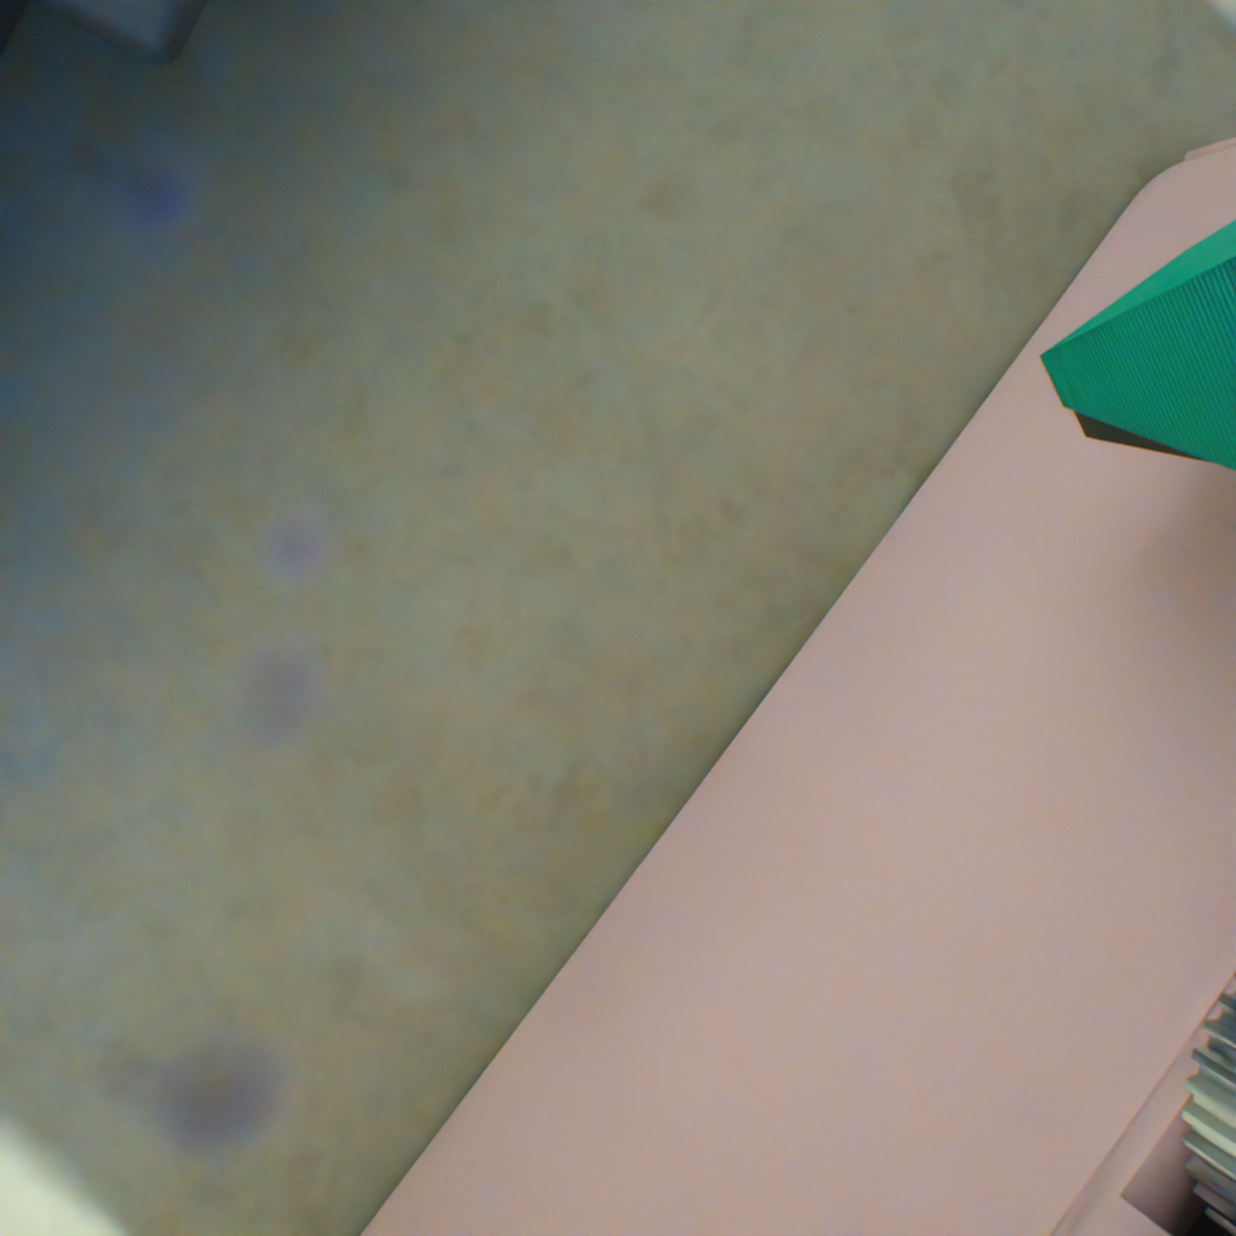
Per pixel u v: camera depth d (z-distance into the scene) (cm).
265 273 8.5
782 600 9.4
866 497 9.5
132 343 8.3
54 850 8.4
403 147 8.6
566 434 9.0
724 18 9.0
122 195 8.2
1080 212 9.7
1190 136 9.9
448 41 8.6
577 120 8.8
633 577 9.2
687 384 9.1
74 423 8.3
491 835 9.1
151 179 8.2
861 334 9.4
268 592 8.6
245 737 8.7
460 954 9.1
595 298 9.0
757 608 9.4
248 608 8.6
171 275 8.3
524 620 9.0
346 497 8.7
